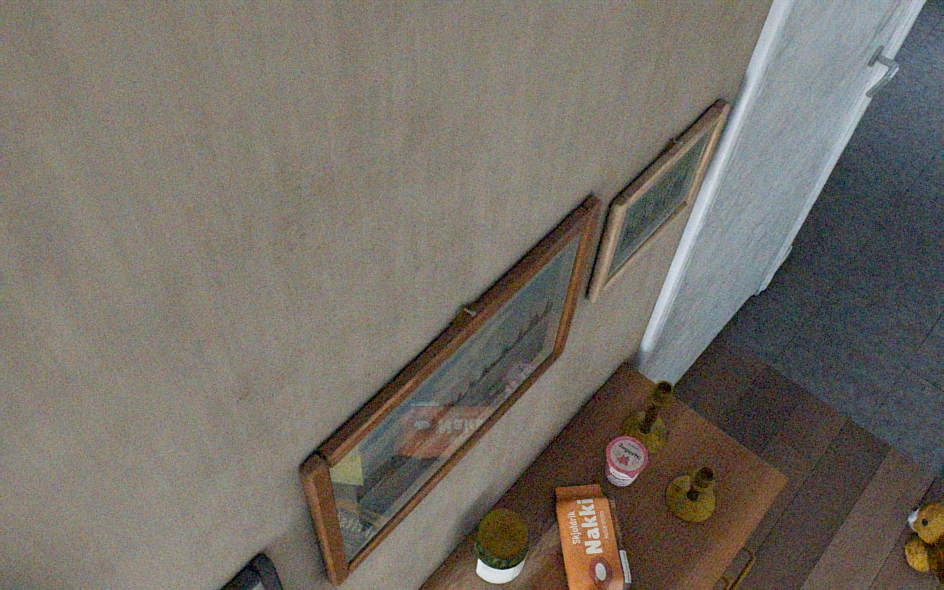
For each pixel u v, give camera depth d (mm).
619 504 1546
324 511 838
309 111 498
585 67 762
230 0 405
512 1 602
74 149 385
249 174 489
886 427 2554
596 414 1644
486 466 1324
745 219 1878
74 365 467
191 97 421
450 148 655
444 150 649
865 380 2641
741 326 2730
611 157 953
